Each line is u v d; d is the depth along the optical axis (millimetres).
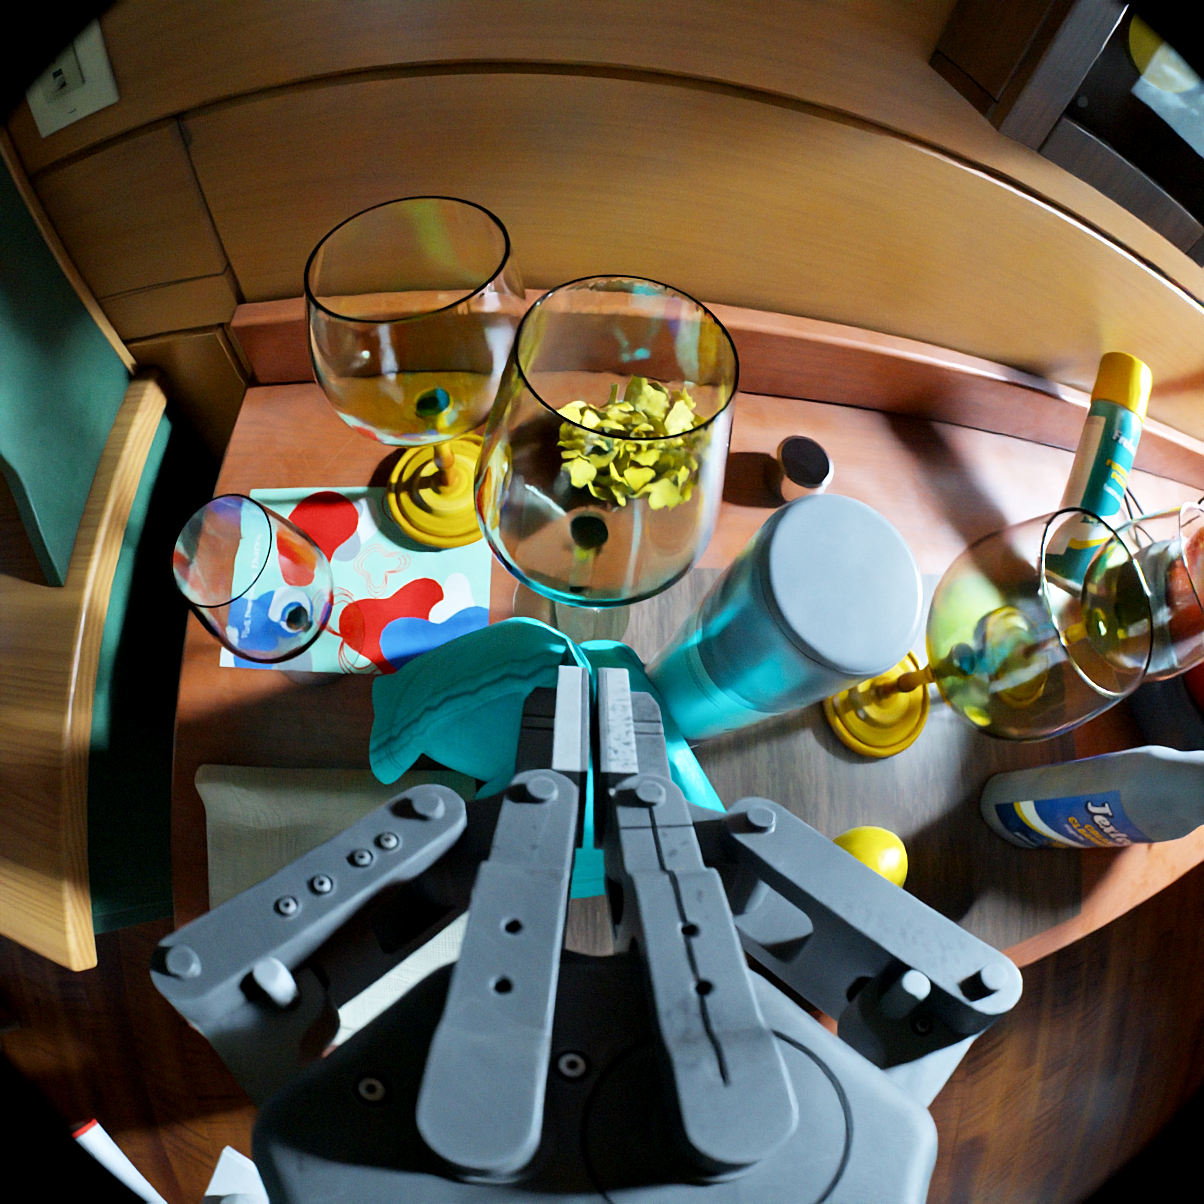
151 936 881
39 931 211
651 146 263
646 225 318
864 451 446
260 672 326
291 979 59
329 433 387
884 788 353
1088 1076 969
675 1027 55
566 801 94
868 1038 63
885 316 385
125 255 260
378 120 229
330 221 288
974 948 67
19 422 230
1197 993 1070
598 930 303
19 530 302
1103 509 368
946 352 403
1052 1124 905
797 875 82
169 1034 795
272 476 370
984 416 458
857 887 80
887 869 284
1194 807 186
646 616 371
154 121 181
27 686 268
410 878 80
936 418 467
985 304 358
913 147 245
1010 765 370
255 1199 217
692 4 178
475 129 245
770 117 241
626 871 82
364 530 366
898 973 67
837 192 286
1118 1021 1043
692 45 201
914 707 365
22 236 181
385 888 76
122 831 328
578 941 299
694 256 343
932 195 275
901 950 68
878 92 214
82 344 283
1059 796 277
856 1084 50
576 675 130
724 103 235
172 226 255
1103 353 382
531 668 151
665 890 74
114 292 286
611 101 235
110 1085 670
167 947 54
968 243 306
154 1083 722
